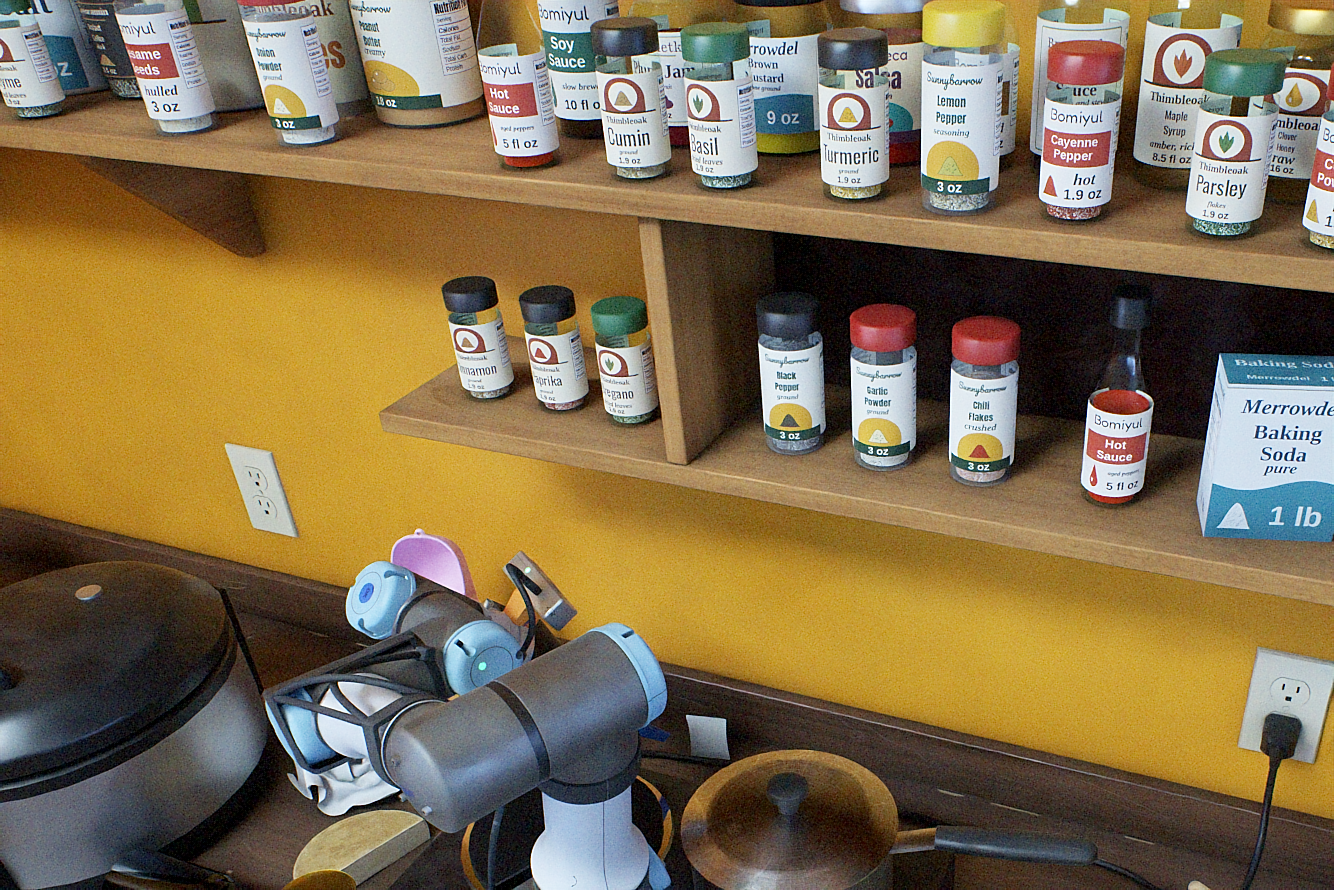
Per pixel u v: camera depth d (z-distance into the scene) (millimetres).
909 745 1340
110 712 1169
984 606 1224
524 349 1226
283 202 1271
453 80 1026
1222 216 763
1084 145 773
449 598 1034
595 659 836
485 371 1111
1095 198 794
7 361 1581
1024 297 1027
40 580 1306
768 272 1089
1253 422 862
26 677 1167
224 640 1296
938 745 1324
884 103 821
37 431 1639
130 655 1199
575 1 938
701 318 995
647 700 852
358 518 1497
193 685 1239
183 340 1439
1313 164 740
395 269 1265
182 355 1454
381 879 1269
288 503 1529
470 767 775
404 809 1351
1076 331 1026
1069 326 1026
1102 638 1193
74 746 1151
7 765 1128
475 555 1456
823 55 803
